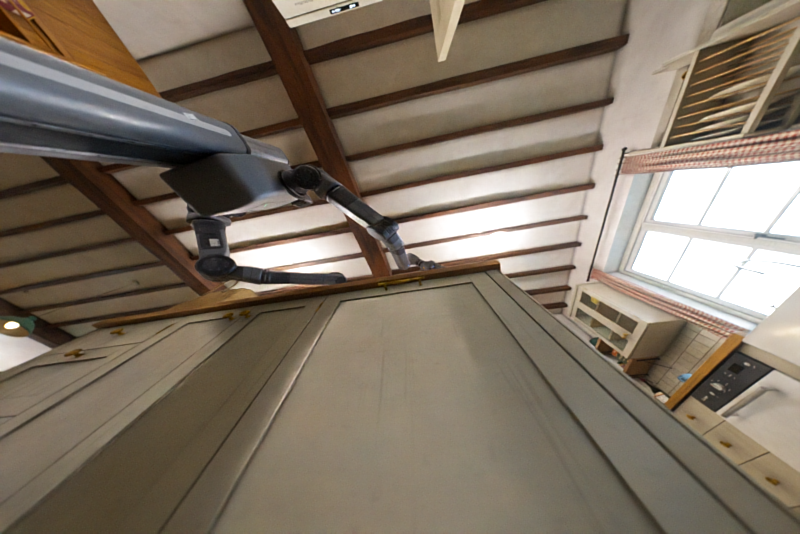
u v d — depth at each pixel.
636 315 1.738
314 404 0.357
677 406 1.343
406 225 2.416
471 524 0.202
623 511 0.193
